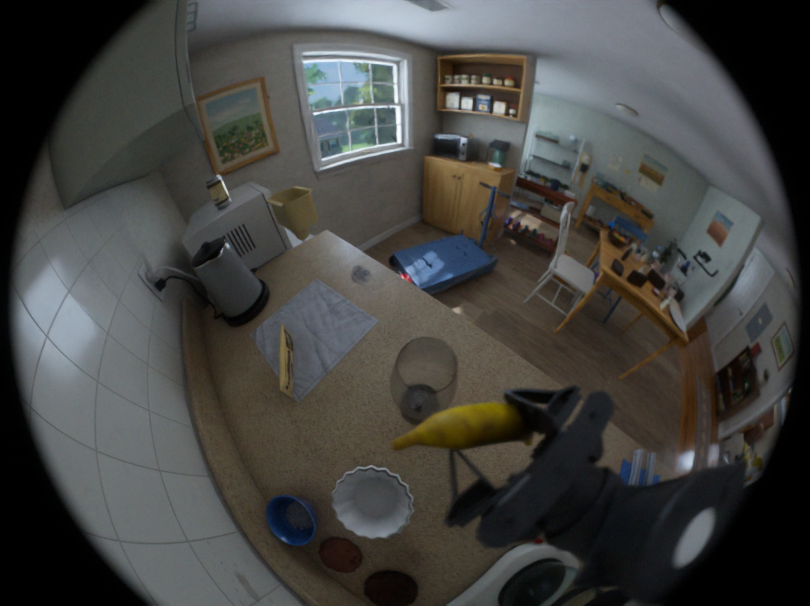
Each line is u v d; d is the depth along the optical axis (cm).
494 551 16.1
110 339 9.9
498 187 156.8
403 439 12.0
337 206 163.3
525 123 128.1
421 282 158.7
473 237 212.1
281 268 63.1
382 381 38.9
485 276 188.5
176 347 30.5
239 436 29.1
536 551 12.5
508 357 41.1
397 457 29.5
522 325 151.2
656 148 100.0
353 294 54.2
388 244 224.8
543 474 6.7
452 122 176.1
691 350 99.0
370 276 58.5
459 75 127.9
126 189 17.9
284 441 30.1
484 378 38.5
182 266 54.5
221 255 36.0
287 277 59.9
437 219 233.8
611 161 182.9
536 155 281.8
